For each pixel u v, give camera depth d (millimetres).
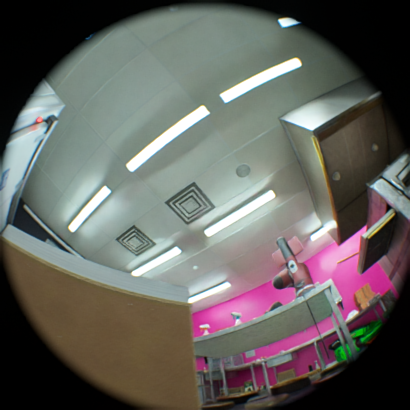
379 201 1289
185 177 2501
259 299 3978
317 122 1475
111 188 2453
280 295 3728
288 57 1614
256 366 2712
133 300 576
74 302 447
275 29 1361
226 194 2715
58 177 2202
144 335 484
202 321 4390
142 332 490
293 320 998
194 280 3814
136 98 1825
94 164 2211
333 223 2311
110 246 3067
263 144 2330
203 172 2483
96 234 2885
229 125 2155
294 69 1712
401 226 1003
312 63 1632
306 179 2616
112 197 2535
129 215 2743
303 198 2898
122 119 1945
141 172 2384
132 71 1611
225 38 1474
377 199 1315
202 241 3180
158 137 2150
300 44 1469
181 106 1963
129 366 369
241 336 1021
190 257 3378
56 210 2511
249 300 4114
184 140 2213
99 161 2201
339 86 1797
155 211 2753
